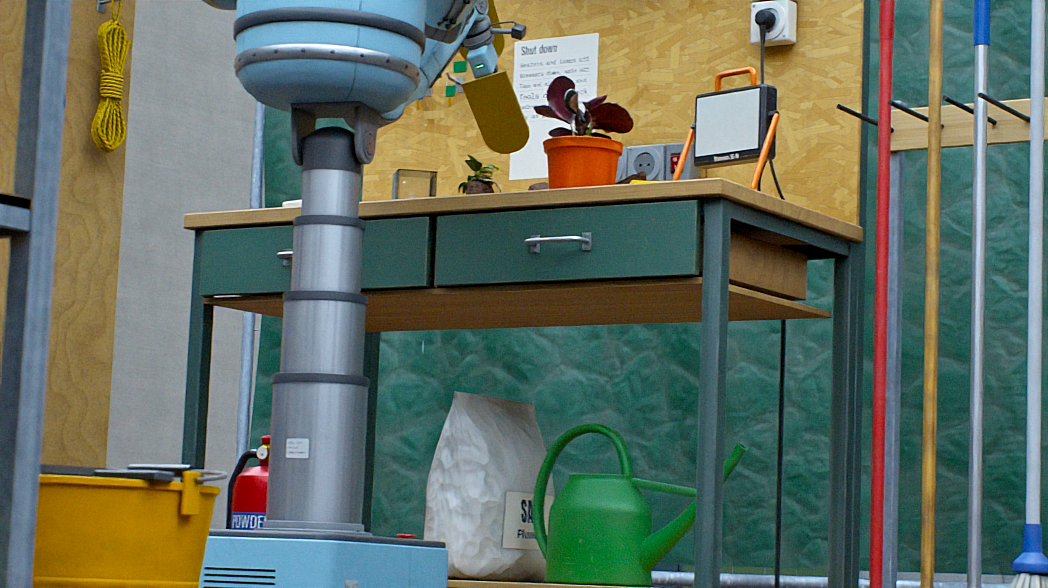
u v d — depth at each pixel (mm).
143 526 2238
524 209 4252
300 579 3589
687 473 6614
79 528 2206
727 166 4667
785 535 6407
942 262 6253
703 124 4415
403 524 7094
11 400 2058
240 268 4566
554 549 4312
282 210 4523
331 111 3976
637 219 4096
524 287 4228
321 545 3589
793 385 6457
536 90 4938
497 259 4244
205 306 4637
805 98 4593
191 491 2275
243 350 7539
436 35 4339
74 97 5446
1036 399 4066
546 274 4183
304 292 3873
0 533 2044
